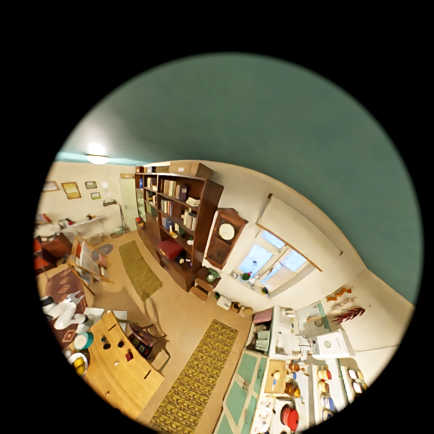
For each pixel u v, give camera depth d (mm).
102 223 980
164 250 1174
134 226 1982
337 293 543
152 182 841
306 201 493
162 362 421
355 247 312
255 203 723
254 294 1336
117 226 1526
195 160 674
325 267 572
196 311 1365
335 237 460
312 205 477
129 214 1616
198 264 1341
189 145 338
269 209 647
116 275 920
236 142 248
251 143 223
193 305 1438
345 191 125
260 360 538
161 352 533
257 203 715
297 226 594
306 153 130
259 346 755
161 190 808
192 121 124
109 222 1198
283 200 596
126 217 1670
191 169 522
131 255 1454
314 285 761
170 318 1041
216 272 1481
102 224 989
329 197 240
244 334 1250
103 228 984
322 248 537
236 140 231
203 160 642
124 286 918
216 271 1466
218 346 945
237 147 292
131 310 737
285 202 564
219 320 1376
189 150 422
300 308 1032
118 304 639
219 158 516
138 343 342
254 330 1246
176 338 820
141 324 688
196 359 656
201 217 742
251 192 687
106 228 1156
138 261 1478
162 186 783
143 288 1153
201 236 950
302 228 578
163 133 173
